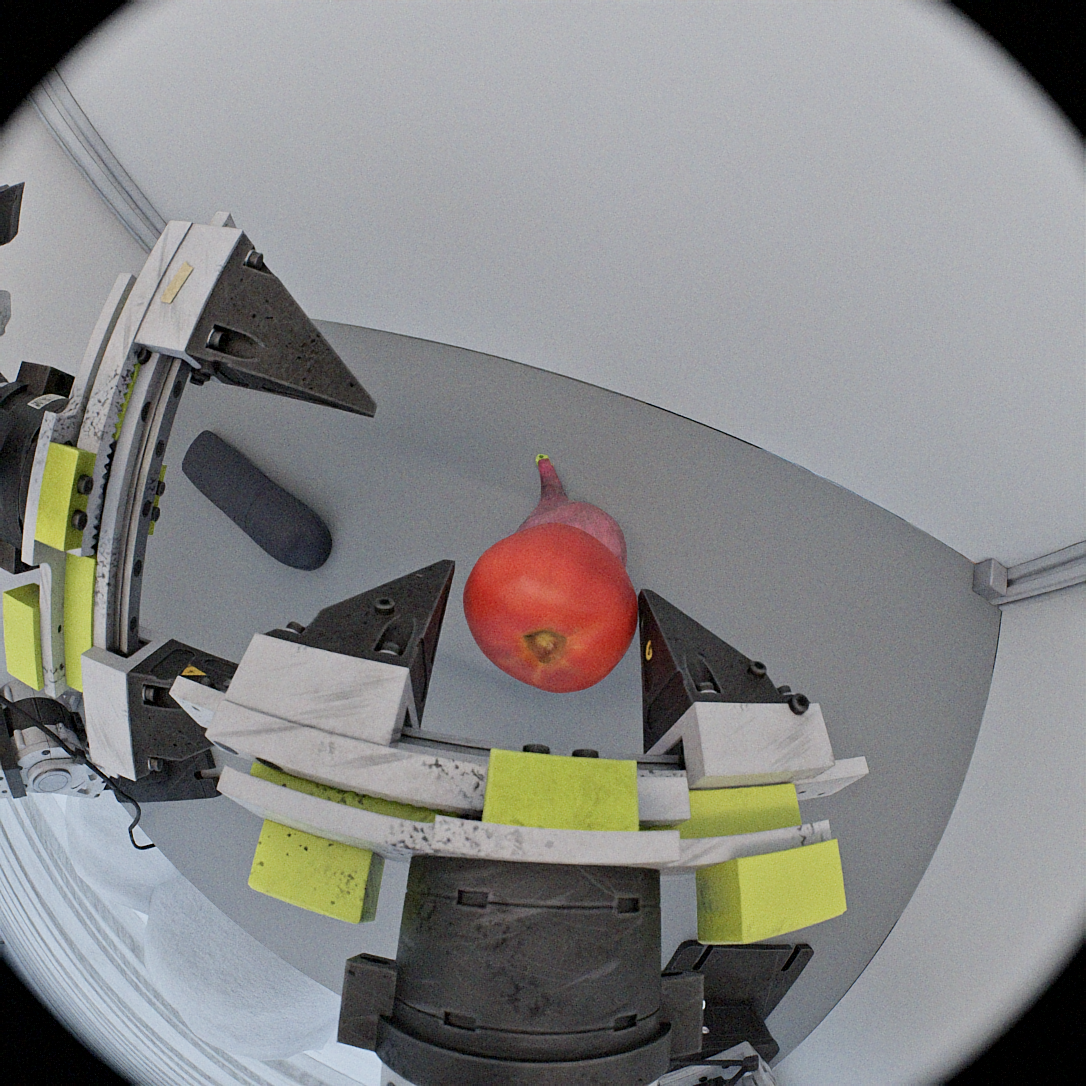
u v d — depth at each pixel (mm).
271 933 232
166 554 335
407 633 114
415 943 54
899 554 279
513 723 276
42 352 195
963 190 65
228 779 66
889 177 86
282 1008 629
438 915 57
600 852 62
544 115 130
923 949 133
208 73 90
